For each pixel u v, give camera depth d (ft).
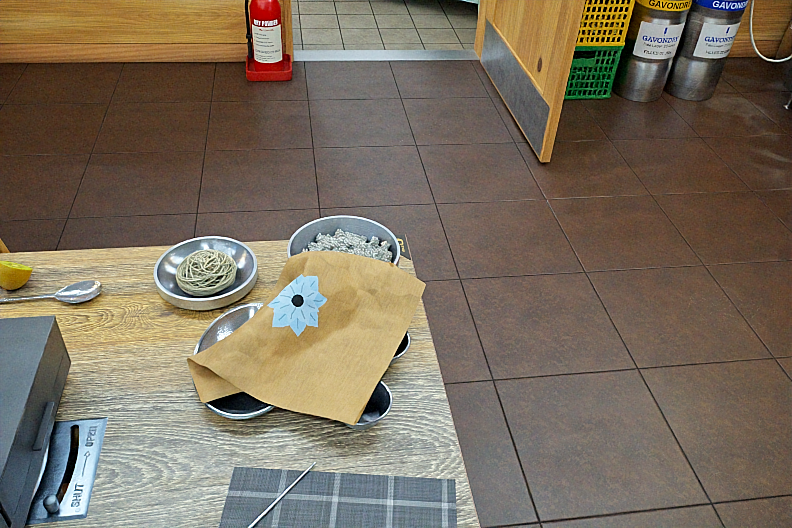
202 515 2.271
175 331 2.899
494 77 10.265
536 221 7.751
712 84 10.255
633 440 5.507
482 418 5.589
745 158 9.119
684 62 10.120
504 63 9.783
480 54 11.067
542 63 8.492
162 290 2.967
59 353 2.546
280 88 9.936
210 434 2.515
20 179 7.812
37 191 7.653
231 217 7.487
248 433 2.527
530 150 8.970
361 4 12.762
